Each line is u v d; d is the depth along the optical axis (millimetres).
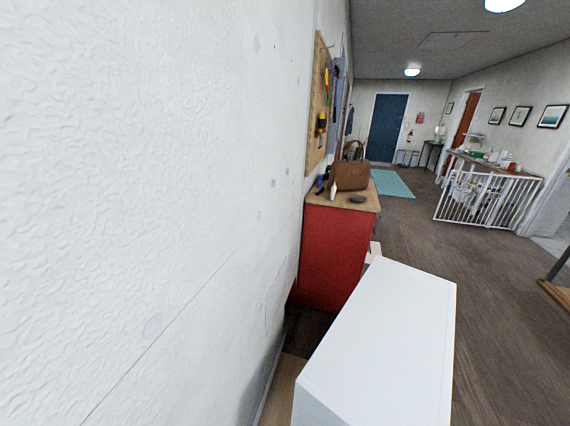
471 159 3792
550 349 1471
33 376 184
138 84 234
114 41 204
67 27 169
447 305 833
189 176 337
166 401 368
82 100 188
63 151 181
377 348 670
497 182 3559
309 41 899
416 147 6833
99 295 230
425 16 2332
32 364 182
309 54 934
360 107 6824
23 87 152
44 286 183
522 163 2948
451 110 5715
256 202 621
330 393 556
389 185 4919
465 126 5384
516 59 3522
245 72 447
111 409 265
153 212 282
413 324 752
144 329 297
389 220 3272
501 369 1346
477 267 2294
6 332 163
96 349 236
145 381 314
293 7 654
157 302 314
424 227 3101
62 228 189
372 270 1010
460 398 1200
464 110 5388
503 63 3848
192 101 317
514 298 1901
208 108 354
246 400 848
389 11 2266
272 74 583
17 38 145
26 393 180
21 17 145
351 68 4498
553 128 2648
